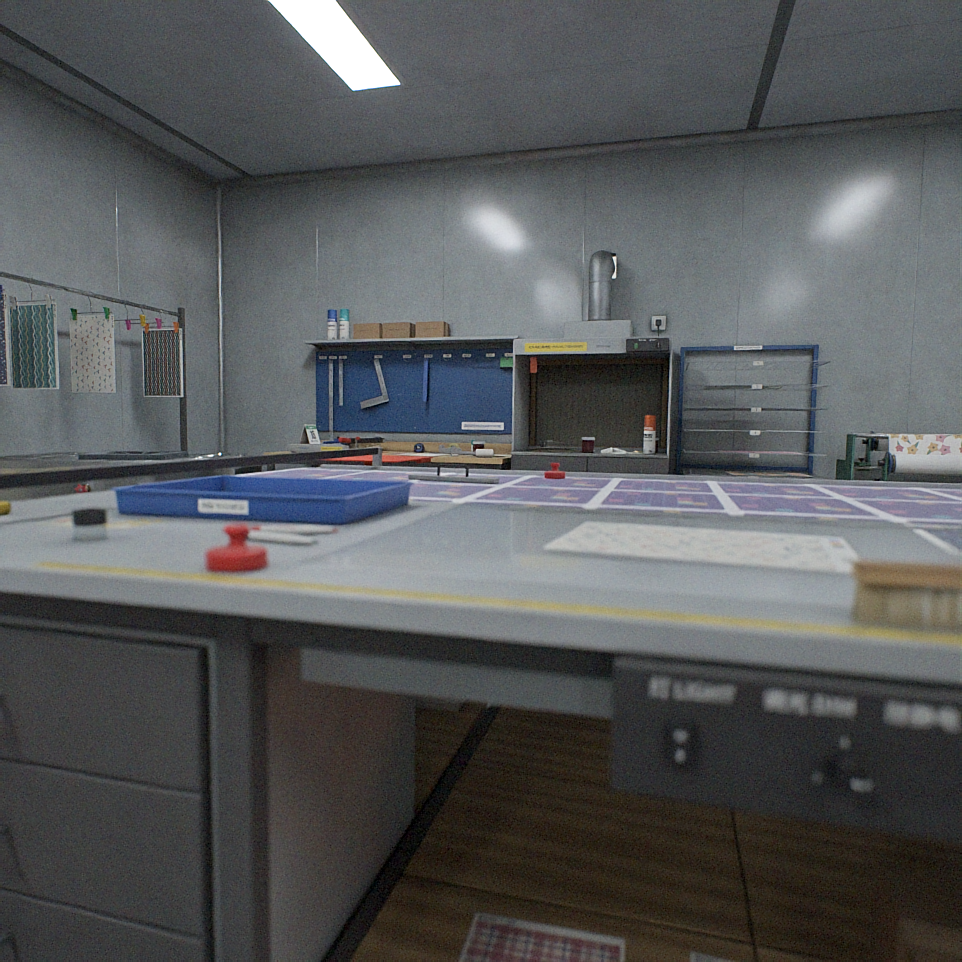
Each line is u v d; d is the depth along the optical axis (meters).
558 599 0.694
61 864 0.864
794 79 3.520
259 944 0.821
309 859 1.030
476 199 4.626
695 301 4.303
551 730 1.867
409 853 1.353
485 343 4.680
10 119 3.526
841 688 0.562
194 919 0.815
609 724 1.909
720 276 4.253
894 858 1.328
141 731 0.816
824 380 4.140
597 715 0.764
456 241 4.683
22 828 0.877
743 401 4.270
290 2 2.898
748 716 0.582
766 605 0.681
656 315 4.371
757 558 0.924
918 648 0.562
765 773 0.581
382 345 4.881
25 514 1.265
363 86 3.612
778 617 0.638
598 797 1.533
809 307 4.133
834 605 0.684
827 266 4.092
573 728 1.881
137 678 0.811
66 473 1.267
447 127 4.140
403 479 2.169
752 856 1.328
